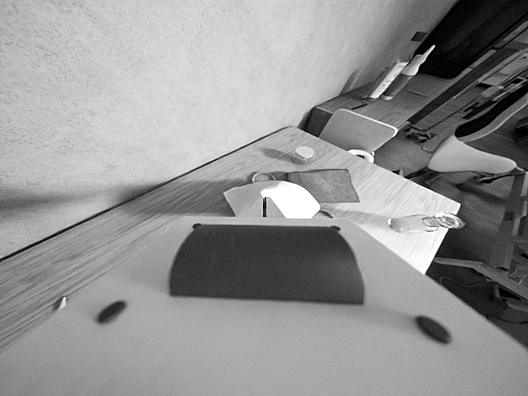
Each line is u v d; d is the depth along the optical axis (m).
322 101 0.584
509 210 0.986
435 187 1.310
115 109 0.209
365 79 0.674
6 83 0.143
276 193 0.244
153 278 0.050
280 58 0.309
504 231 0.895
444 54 0.726
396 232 0.325
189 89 0.248
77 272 0.263
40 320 0.226
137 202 0.347
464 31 0.651
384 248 0.065
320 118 0.581
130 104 0.215
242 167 0.421
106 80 0.182
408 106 0.586
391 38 0.525
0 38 0.125
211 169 0.413
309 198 0.320
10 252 0.283
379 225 0.333
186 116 0.283
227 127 0.374
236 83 0.293
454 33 0.669
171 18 0.174
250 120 0.408
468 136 0.663
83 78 0.169
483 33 0.627
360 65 0.542
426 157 1.536
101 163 0.256
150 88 0.215
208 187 0.378
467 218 1.143
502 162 0.714
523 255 0.851
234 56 0.250
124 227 0.312
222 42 0.224
